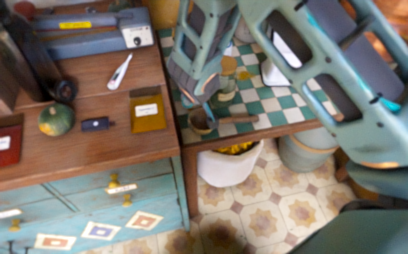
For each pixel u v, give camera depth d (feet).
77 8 2.863
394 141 0.787
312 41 0.770
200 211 4.491
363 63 0.808
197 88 1.574
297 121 2.669
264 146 5.163
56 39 2.365
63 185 2.240
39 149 1.953
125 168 2.251
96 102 2.187
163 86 2.284
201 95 1.821
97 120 2.045
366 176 0.930
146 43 2.477
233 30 1.322
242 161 3.769
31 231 2.869
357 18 0.880
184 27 1.243
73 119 1.985
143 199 2.874
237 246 4.206
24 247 3.202
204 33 1.159
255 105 2.770
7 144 1.899
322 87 0.908
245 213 4.479
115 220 3.181
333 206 4.555
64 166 1.883
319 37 0.754
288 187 4.727
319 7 0.797
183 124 2.637
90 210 2.786
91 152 1.943
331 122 0.926
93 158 1.918
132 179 2.452
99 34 2.400
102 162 1.903
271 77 2.845
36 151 1.944
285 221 4.415
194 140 2.540
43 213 2.574
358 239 0.700
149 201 2.956
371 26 0.865
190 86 1.581
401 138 0.772
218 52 1.494
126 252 4.147
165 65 3.067
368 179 0.932
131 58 2.463
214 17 1.055
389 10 2.244
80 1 2.895
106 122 2.039
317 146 4.040
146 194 2.772
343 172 4.558
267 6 0.804
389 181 0.859
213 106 2.759
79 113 2.127
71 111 1.990
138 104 2.107
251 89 2.884
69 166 1.883
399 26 2.330
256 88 2.892
